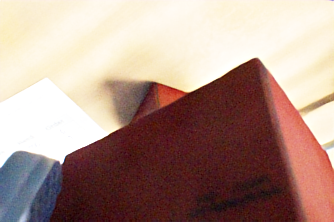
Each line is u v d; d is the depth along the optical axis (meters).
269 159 0.064
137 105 0.325
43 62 0.278
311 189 0.069
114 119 0.333
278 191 0.059
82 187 0.099
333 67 0.328
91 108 0.319
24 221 0.070
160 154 0.085
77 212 0.093
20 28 0.256
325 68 0.327
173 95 0.304
